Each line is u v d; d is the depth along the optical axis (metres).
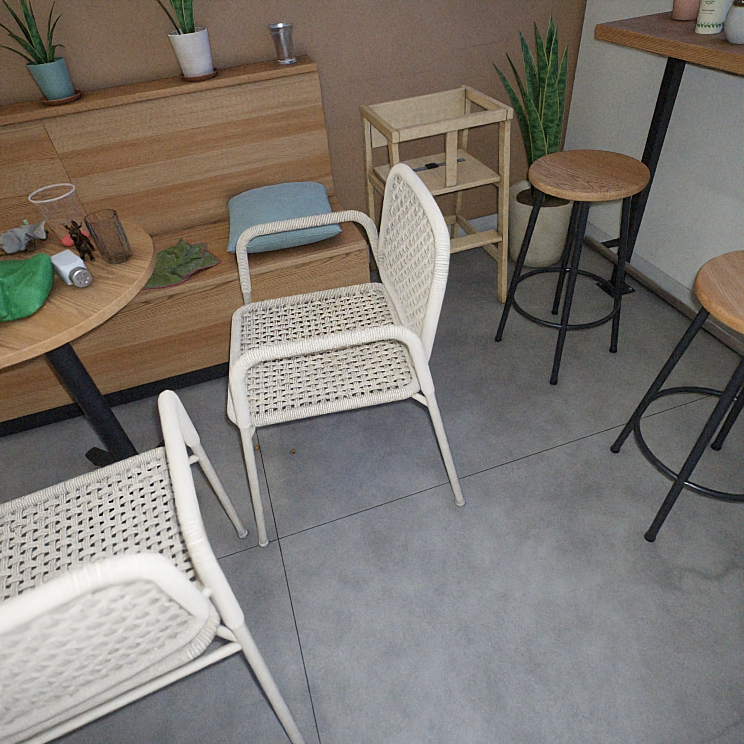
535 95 1.981
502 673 1.138
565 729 1.053
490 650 1.175
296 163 1.941
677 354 1.231
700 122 1.716
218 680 1.178
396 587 1.301
